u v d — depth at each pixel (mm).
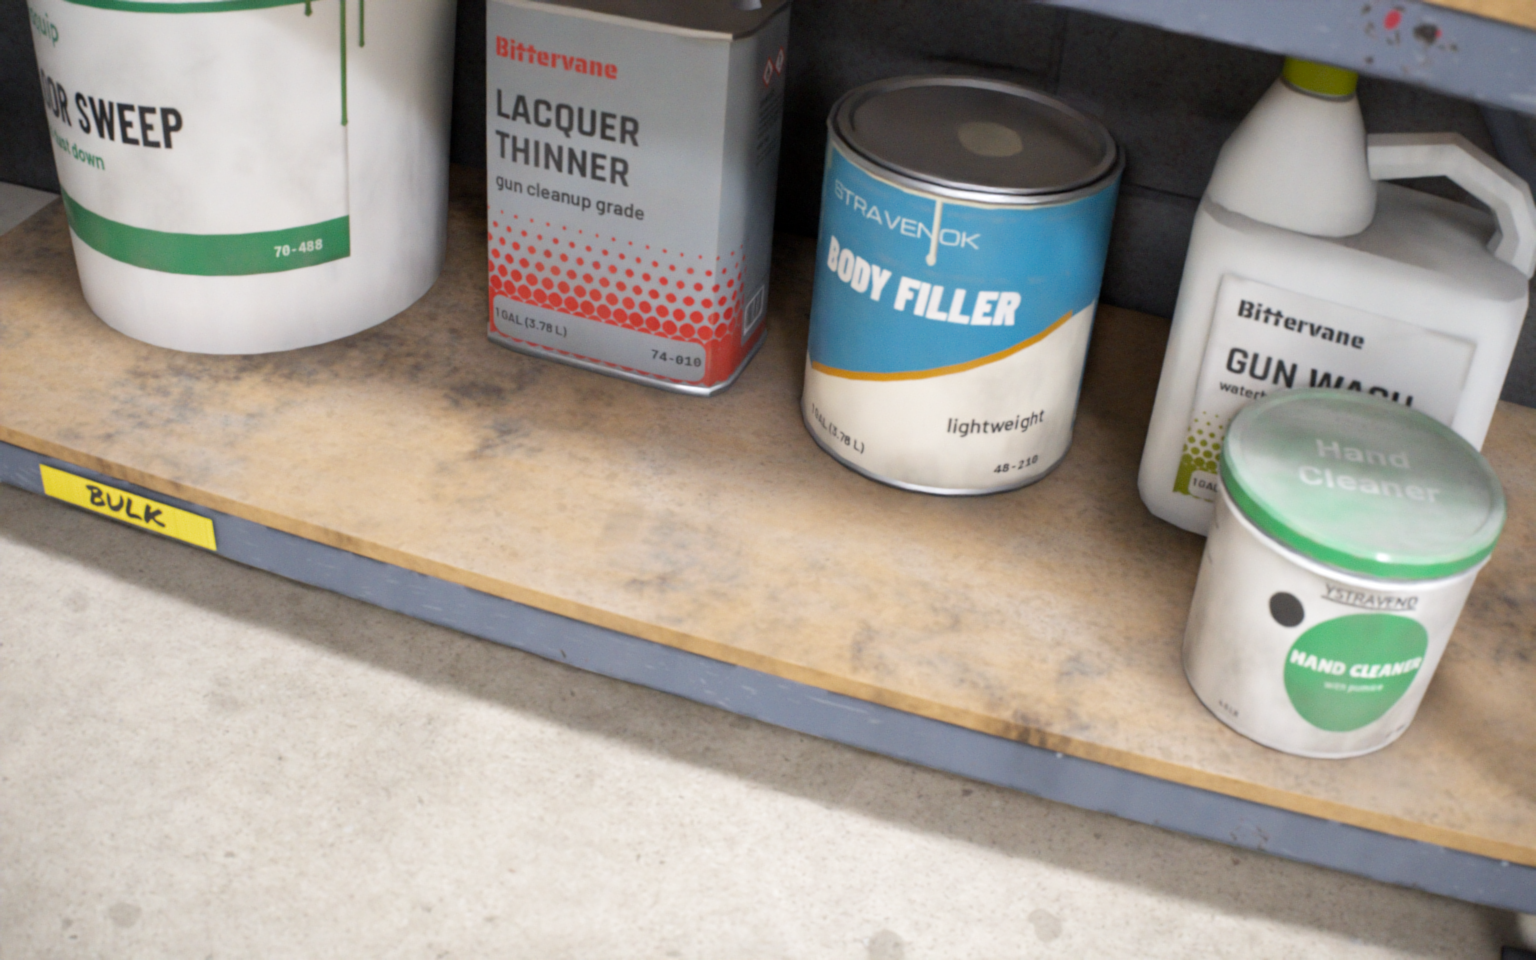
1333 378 860
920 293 896
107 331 1050
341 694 961
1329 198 832
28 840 839
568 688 982
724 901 854
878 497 957
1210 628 808
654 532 916
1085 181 878
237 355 1036
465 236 1186
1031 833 908
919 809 919
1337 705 772
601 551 899
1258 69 1059
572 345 1042
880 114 939
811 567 900
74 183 1001
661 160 953
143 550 1055
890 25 1130
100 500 951
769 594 879
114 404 981
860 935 841
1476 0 565
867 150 887
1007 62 1116
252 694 954
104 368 1013
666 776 928
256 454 949
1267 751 800
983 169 885
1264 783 781
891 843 896
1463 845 759
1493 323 814
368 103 983
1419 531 736
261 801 884
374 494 926
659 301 1003
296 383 1014
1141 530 947
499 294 1046
